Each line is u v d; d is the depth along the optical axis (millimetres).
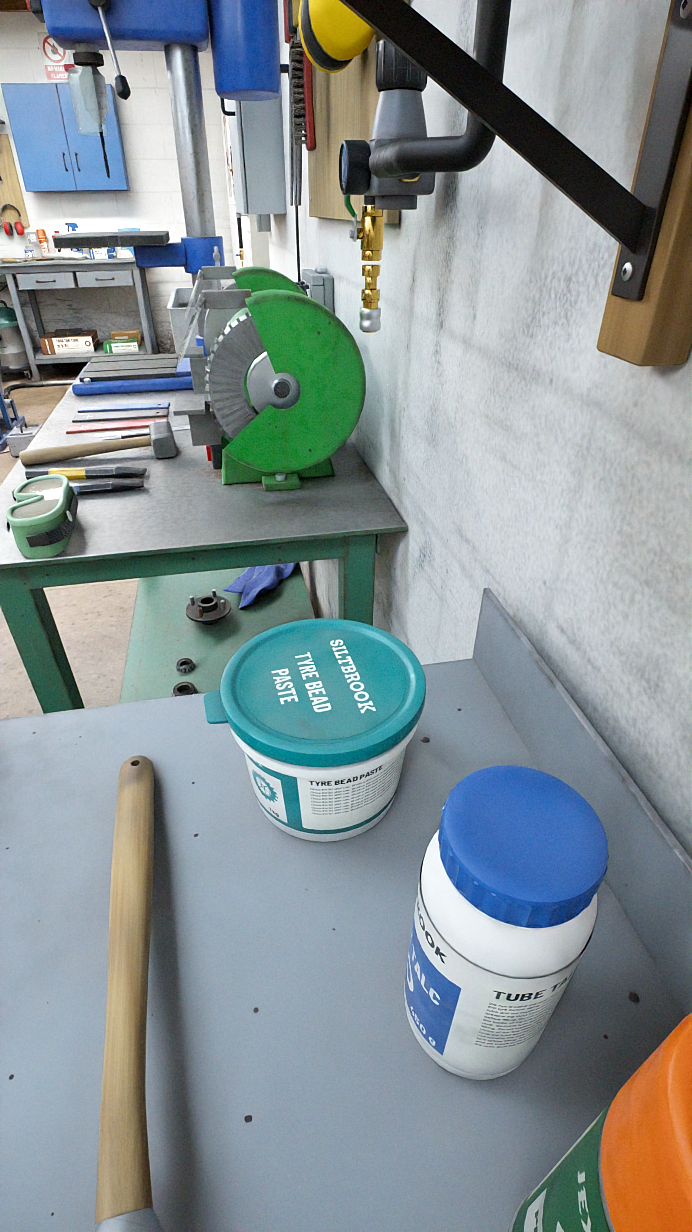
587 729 383
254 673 393
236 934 354
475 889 210
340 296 1118
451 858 218
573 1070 297
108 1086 255
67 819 421
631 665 387
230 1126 279
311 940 351
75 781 449
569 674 465
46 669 903
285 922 360
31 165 4445
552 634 484
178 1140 274
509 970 220
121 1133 242
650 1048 304
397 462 870
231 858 396
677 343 301
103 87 1198
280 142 1587
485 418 561
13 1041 307
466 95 242
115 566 827
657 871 327
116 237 1263
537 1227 204
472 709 512
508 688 495
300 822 392
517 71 432
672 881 315
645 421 347
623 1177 140
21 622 849
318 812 380
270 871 388
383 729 349
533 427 475
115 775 453
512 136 253
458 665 560
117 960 306
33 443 1144
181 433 1187
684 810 352
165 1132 276
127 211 4912
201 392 1090
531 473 487
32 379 5126
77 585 2342
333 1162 268
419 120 536
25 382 5042
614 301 316
